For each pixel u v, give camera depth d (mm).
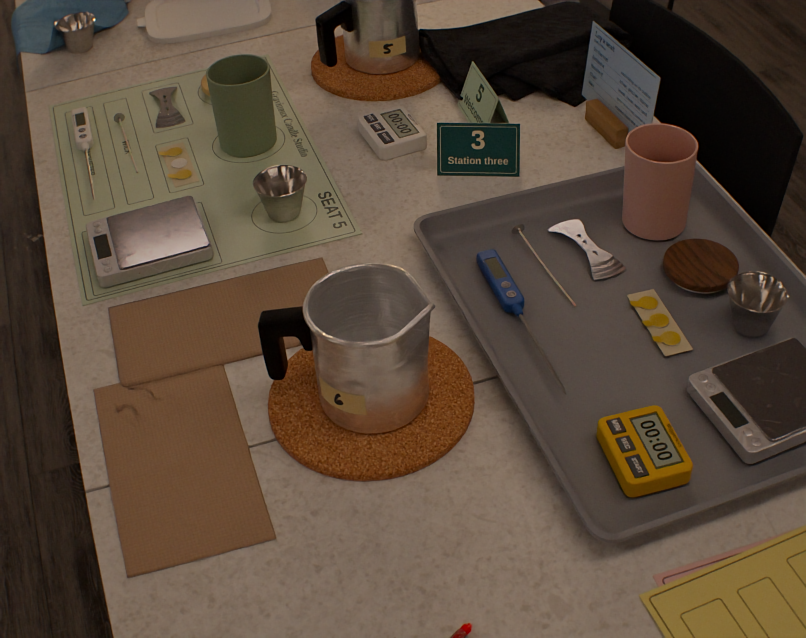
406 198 1281
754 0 3220
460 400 1030
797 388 1001
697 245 1166
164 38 1590
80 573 1811
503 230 1227
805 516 922
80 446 1021
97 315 1157
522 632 856
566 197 1253
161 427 1033
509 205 1236
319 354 966
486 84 1353
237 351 1102
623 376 1055
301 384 1055
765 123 1314
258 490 973
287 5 1663
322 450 993
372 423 992
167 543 933
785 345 1043
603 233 1216
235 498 967
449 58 1465
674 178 1142
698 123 1464
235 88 1290
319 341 953
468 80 1399
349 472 973
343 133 1389
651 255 1185
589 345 1088
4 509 1917
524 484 966
